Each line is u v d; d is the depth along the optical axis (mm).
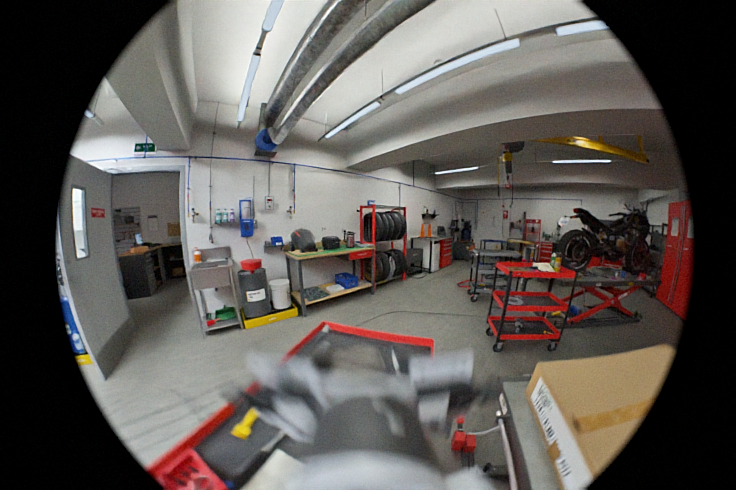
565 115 1023
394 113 2407
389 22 507
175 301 2372
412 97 2141
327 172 3148
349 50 681
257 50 869
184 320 1899
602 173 2342
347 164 3365
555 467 189
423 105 2045
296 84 1488
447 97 1792
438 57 1399
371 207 3344
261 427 337
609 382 261
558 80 932
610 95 643
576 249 1786
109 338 795
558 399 298
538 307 1402
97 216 827
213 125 1810
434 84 1861
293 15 863
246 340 1786
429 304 2897
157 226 3247
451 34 1076
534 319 1762
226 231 2175
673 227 1163
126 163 1118
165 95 707
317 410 67
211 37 808
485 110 1522
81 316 503
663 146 1050
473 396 92
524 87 1179
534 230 5142
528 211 5438
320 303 2936
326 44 1030
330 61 776
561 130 1268
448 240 5113
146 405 622
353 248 3018
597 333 1423
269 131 1866
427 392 93
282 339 1908
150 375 888
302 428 69
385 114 2535
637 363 254
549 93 1032
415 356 143
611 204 3314
